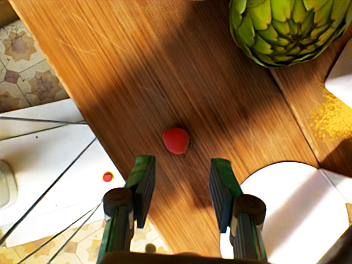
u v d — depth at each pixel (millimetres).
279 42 144
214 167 135
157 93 204
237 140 217
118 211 99
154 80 203
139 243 1039
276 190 223
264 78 221
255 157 221
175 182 208
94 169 788
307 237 229
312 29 135
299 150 229
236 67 216
